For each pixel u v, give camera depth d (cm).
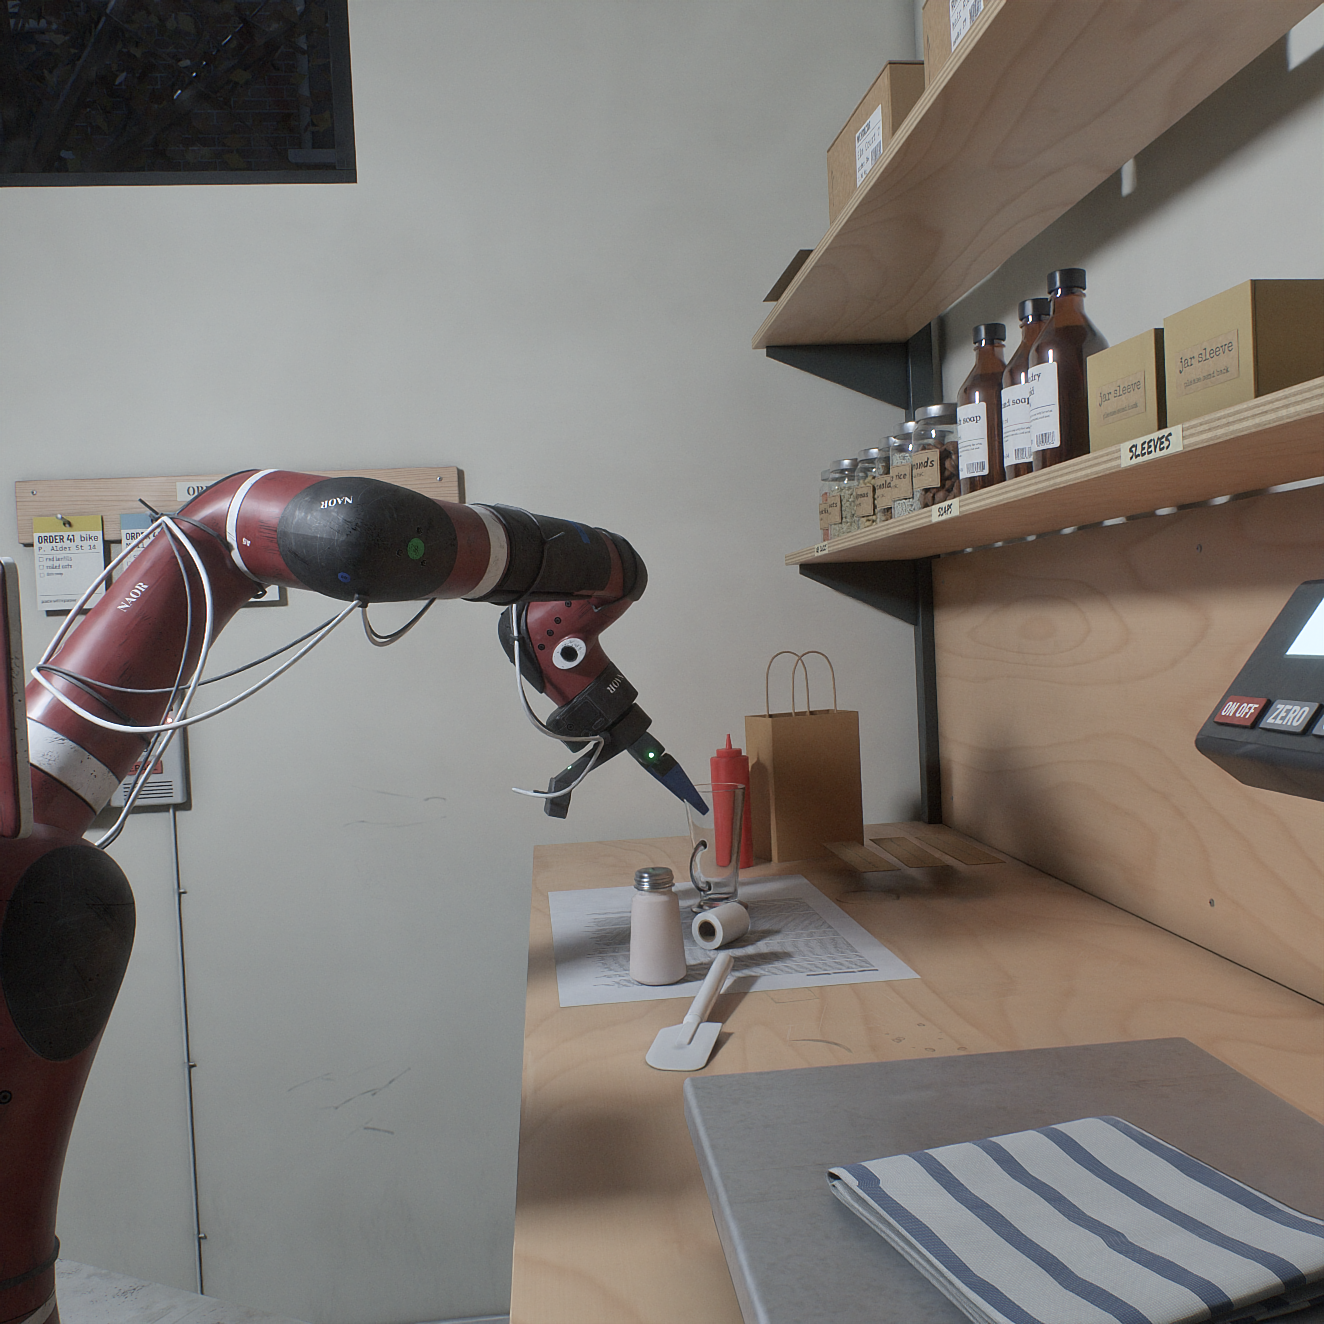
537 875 181.6
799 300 179.1
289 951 209.1
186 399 205.5
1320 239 108.8
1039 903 149.6
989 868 171.5
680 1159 82.2
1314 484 111.3
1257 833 116.2
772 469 215.5
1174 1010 107.8
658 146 212.3
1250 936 118.3
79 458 204.0
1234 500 124.2
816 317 189.6
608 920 151.0
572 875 180.4
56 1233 206.4
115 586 107.6
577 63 210.6
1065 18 97.5
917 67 137.1
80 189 203.1
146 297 204.5
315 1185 210.4
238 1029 208.6
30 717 100.2
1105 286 149.7
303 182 210.9
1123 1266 46.8
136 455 204.9
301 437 207.4
